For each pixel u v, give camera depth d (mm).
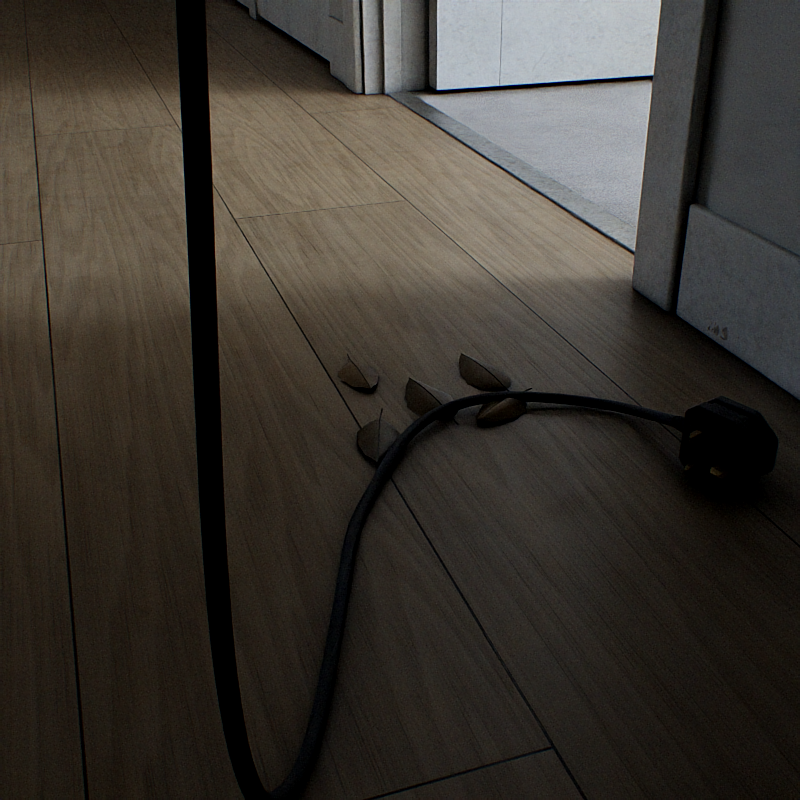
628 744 436
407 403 702
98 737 441
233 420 685
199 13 247
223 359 768
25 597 524
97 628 502
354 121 1441
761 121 707
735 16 715
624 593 524
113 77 1730
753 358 745
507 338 799
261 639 495
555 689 465
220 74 1749
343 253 969
